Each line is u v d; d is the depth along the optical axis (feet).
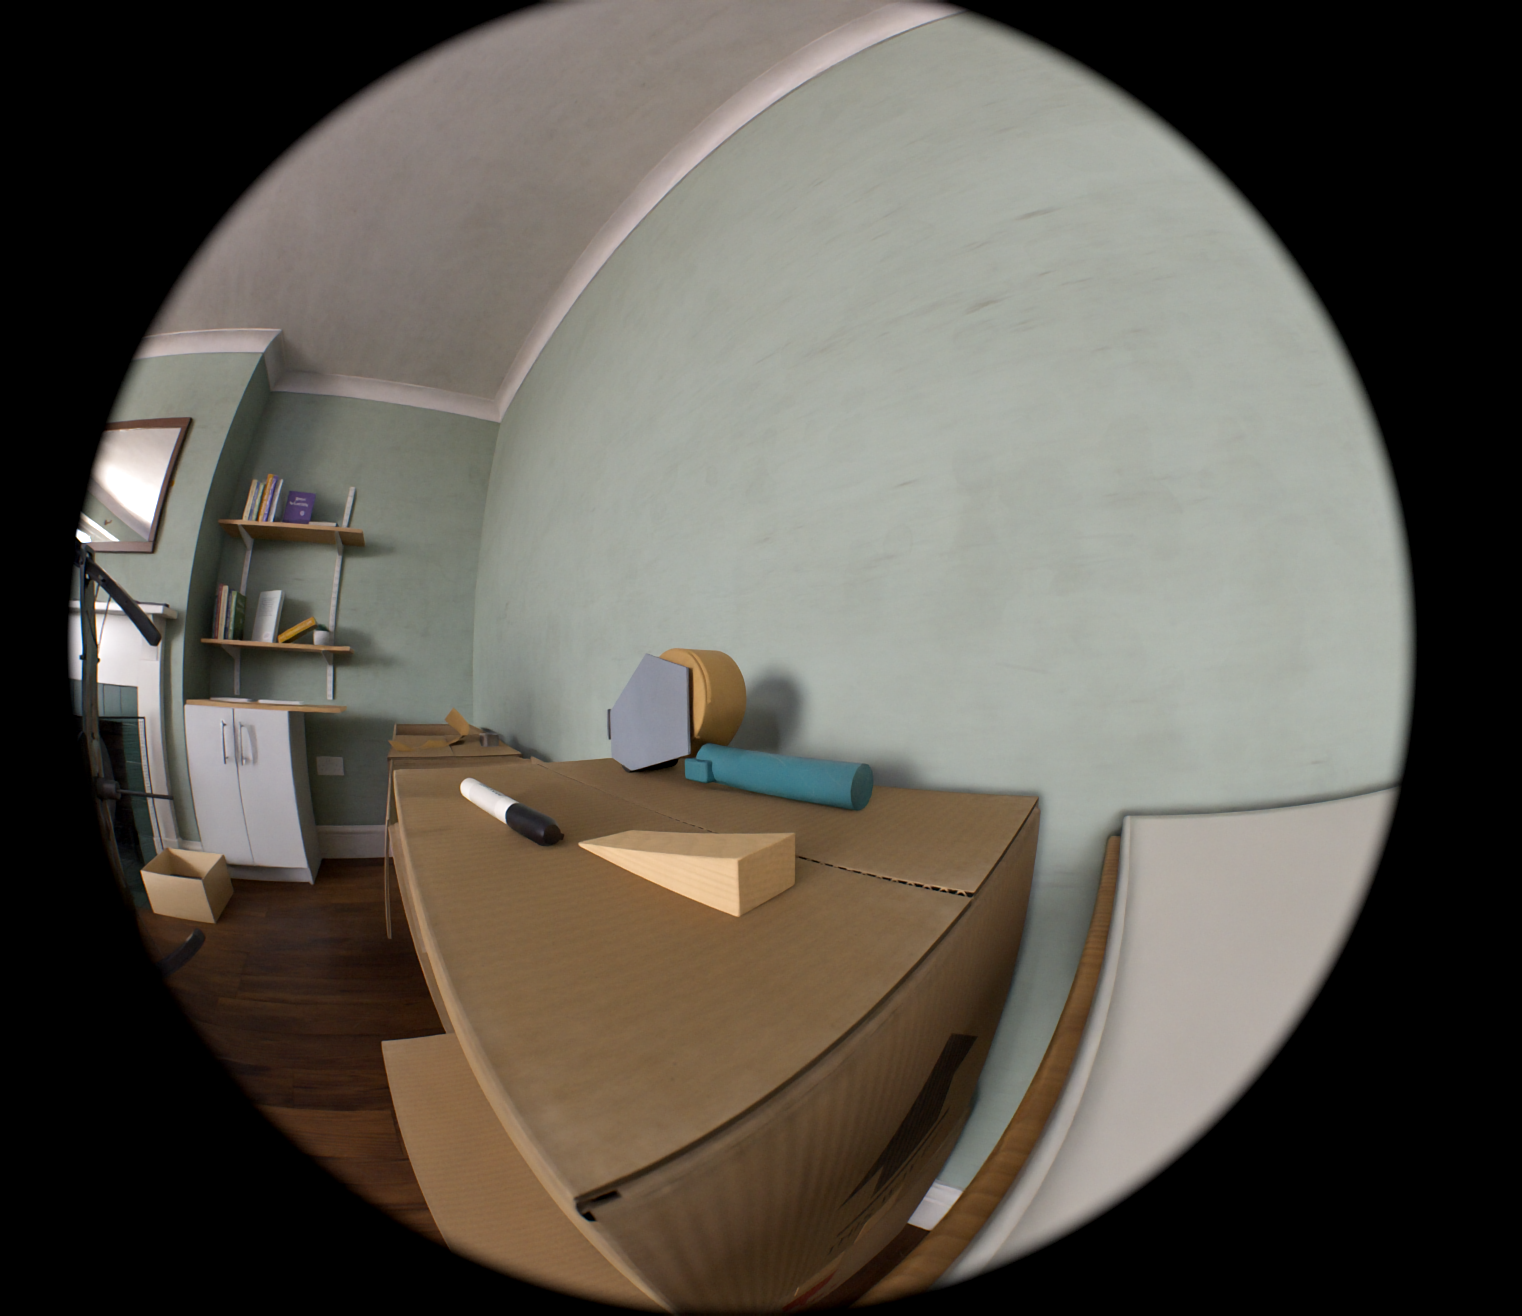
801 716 1.561
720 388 1.997
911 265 1.201
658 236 2.855
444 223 2.658
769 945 0.400
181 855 1.725
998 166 0.819
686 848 0.566
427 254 3.015
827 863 0.631
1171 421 0.664
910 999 0.321
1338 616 0.325
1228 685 0.592
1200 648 0.657
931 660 1.217
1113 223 0.595
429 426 5.980
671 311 2.460
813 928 0.432
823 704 1.494
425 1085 0.695
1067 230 0.731
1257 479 0.495
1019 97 0.562
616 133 2.133
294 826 3.387
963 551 1.150
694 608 2.041
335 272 2.513
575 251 3.733
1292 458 0.391
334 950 2.399
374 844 4.914
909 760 1.247
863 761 1.365
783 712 1.623
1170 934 0.274
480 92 1.105
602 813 0.908
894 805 0.922
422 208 2.297
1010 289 0.945
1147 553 0.763
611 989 0.310
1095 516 0.863
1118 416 0.779
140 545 1.654
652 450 2.431
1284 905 0.171
